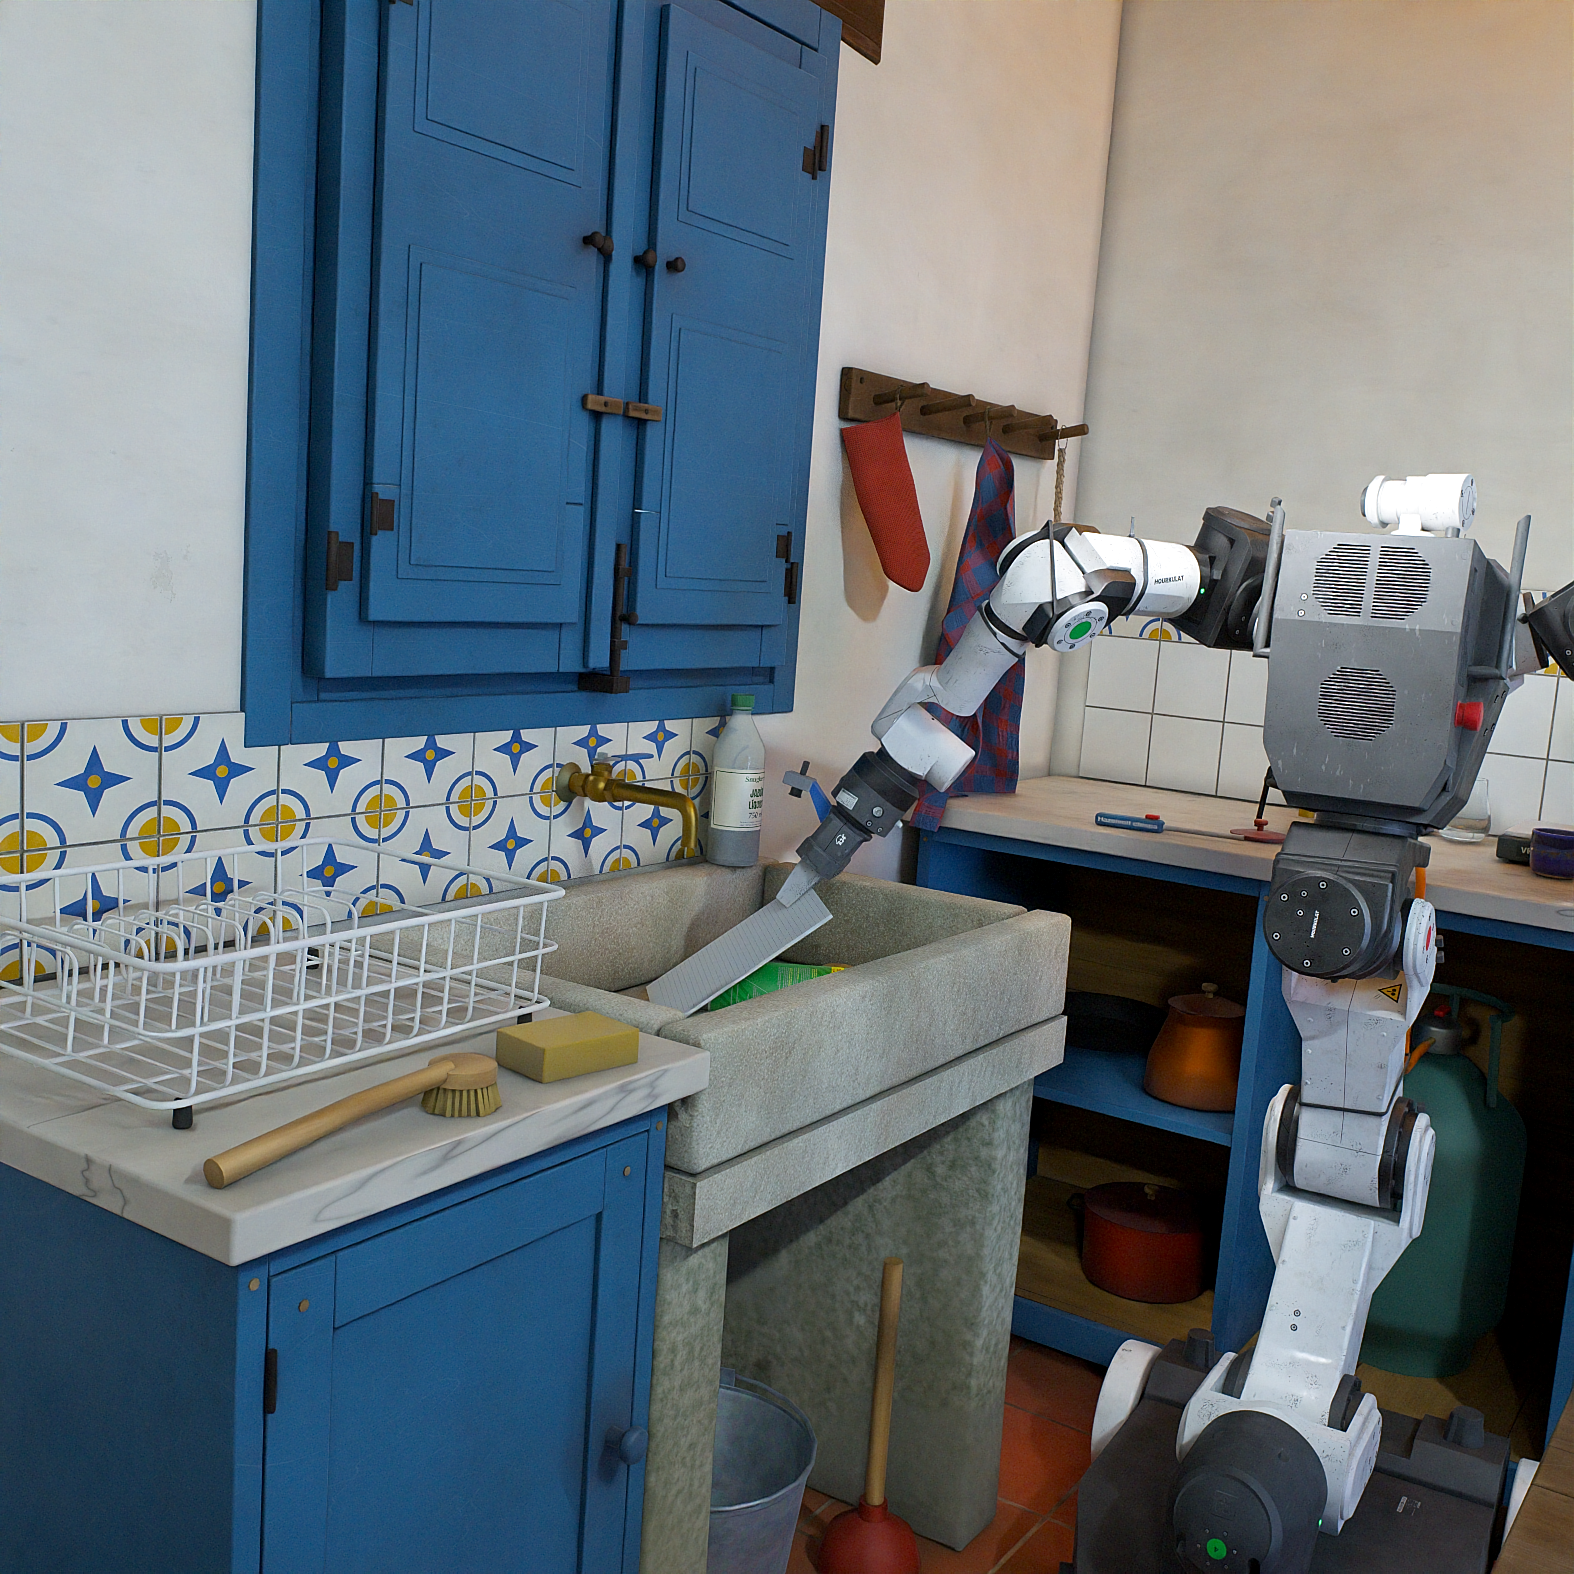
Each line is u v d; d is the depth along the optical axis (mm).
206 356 1572
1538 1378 2614
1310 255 2939
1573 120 2691
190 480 1576
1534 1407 2518
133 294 1501
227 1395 1084
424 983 1585
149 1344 1128
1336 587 1805
